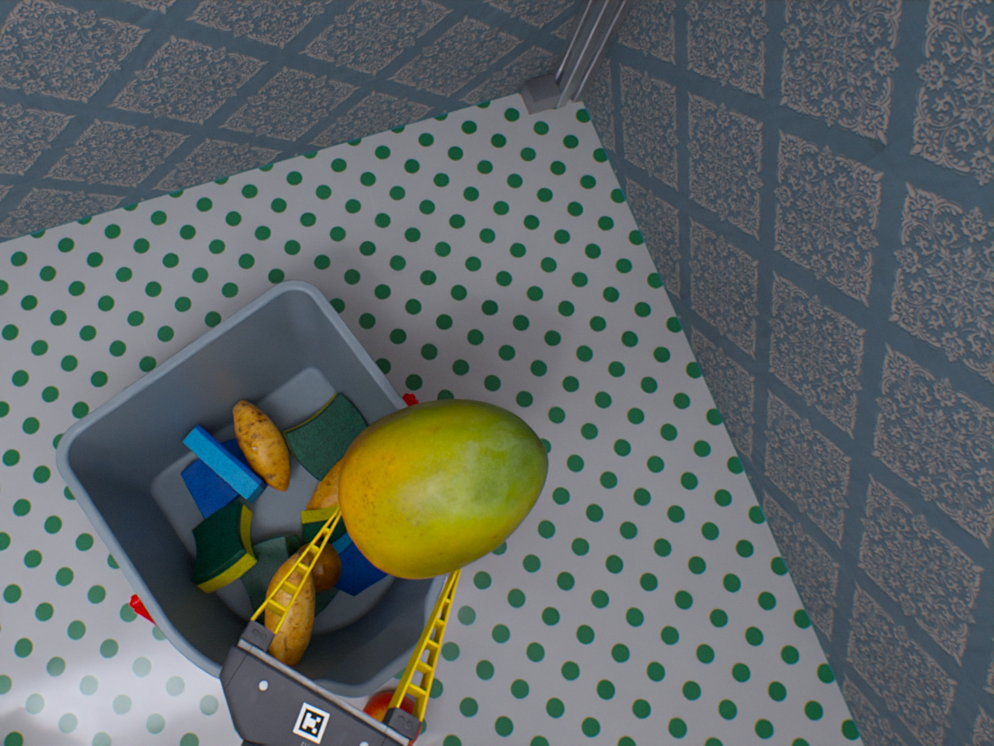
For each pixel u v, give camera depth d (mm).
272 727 536
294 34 895
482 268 1124
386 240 1133
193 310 1106
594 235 1138
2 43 768
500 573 1023
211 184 1153
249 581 958
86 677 990
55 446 1059
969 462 686
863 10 651
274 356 973
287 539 987
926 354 696
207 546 959
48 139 935
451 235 1136
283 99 1011
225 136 1050
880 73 653
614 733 978
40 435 1062
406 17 931
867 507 835
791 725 982
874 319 744
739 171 874
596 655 1000
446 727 979
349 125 1126
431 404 586
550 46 1095
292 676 563
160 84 904
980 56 566
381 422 591
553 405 1077
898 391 742
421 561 564
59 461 794
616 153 1135
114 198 1111
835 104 711
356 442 595
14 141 918
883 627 870
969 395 665
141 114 946
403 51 994
